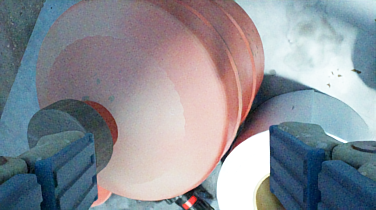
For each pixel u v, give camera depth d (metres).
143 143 0.229
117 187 0.276
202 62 0.220
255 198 0.320
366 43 0.337
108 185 0.280
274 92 0.388
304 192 0.068
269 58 0.377
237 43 0.282
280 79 0.381
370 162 0.056
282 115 0.318
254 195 0.319
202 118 0.228
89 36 0.231
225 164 0.320
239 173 0.317
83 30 0.234
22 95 0.533
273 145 0.089
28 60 0.504
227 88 0.231
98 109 0.215
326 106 0.334
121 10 0.226
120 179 0.260
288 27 0.359
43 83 0.265
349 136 0.286
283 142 0.081
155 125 0.224
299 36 0.358
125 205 0.534
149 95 0.220
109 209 0.550
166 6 0.228
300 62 0.367
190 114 0.226
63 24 0.246
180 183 0.256
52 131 0.196
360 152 0.060
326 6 0.339
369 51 0.339
